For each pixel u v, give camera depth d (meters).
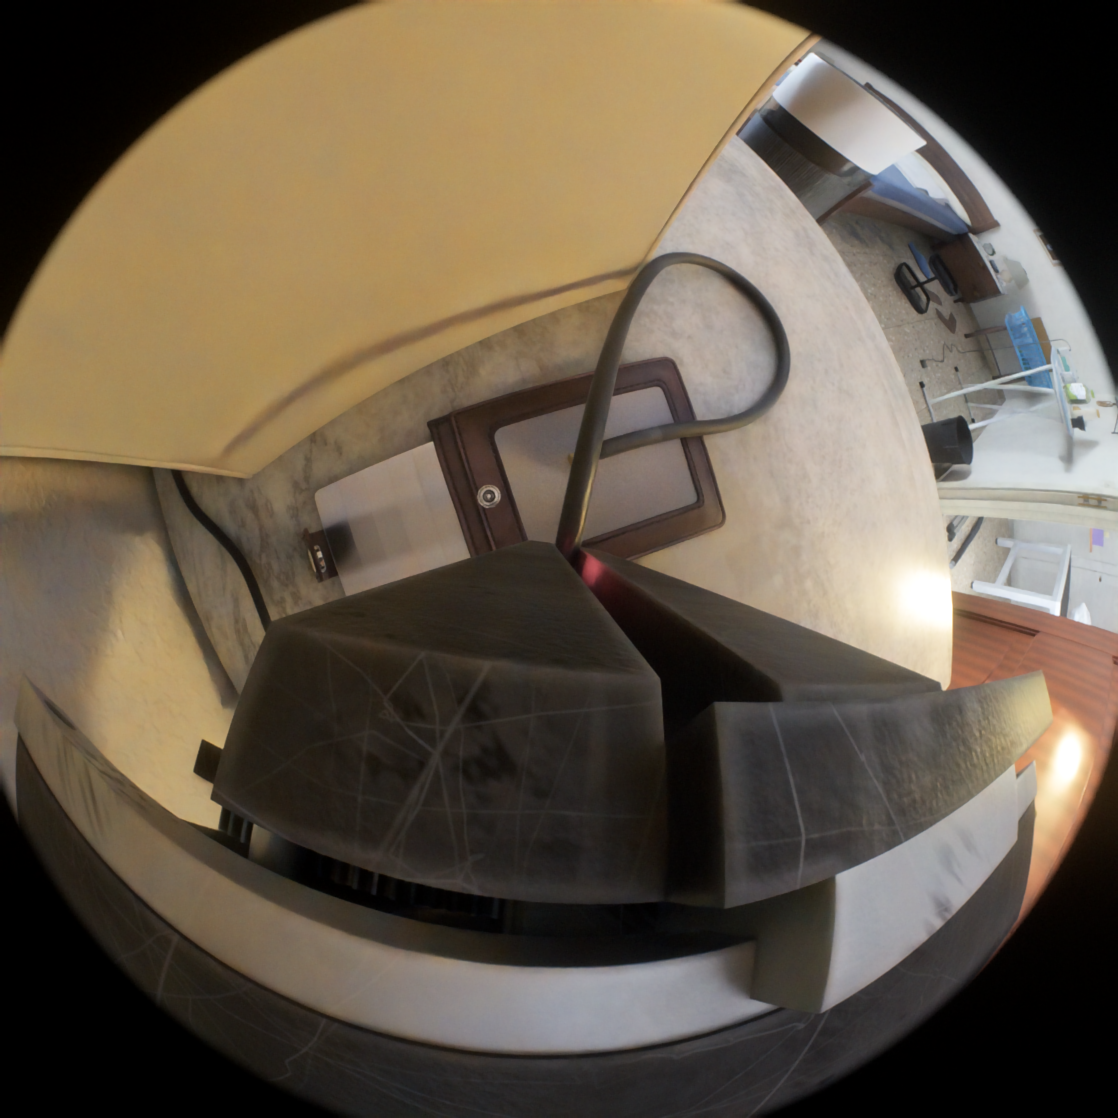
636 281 0.132
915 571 0.197
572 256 0.112
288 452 0.148
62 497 0.070
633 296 0.129
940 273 0.760
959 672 0.345
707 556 0.174
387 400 0.152
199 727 0.130
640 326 0.160
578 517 0.100
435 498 0.153
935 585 0.202
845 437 0.178
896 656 0.202
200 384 0.070
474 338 0.147
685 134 0.053
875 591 0.192
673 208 0.093
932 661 0.211
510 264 0.103
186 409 0.073
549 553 0.076
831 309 0.170
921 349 1.118
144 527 0.136
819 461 0.177
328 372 0.112
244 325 0.064
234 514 0.147
